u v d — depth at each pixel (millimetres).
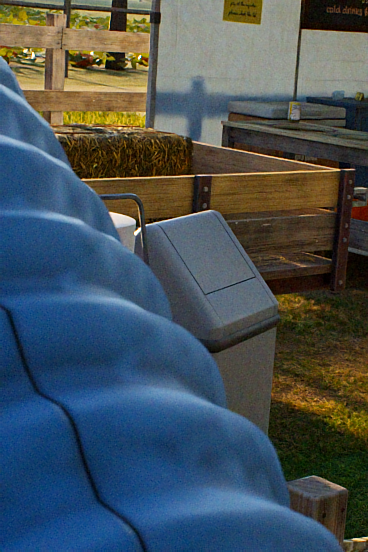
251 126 6851
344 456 4064
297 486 1152
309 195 4318
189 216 3010
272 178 4188
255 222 4179
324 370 5018
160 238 2842
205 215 3063
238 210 4118
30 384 212
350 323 5752
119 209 3803
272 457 234
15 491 196
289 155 7333
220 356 2851
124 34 9407
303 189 4293
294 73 8140
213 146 4940
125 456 204
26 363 214
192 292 2826
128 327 228
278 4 7930
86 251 244
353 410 4530
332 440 4208
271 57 7983
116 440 204
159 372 230
